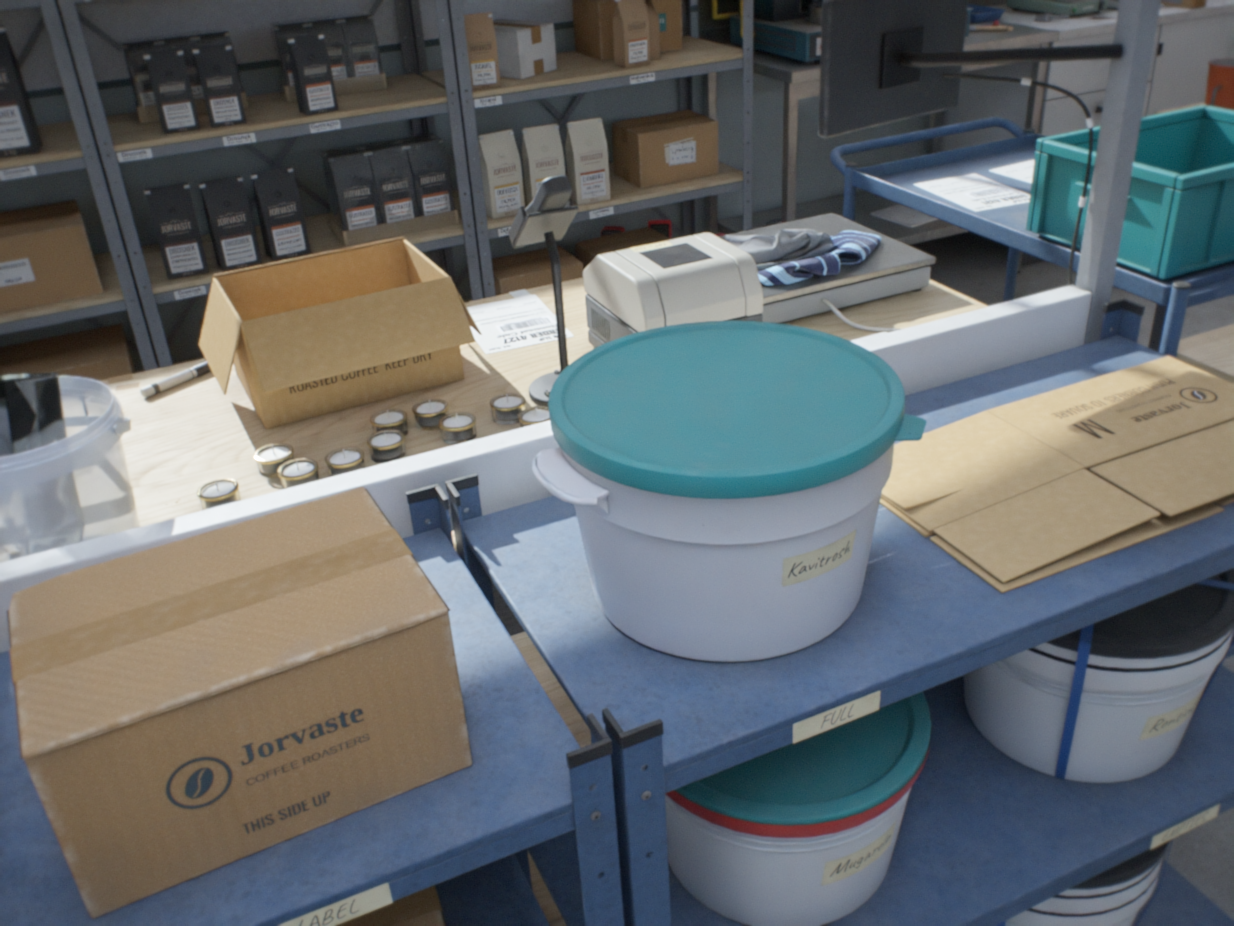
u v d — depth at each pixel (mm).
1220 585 1343
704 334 1152
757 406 1006
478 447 1284
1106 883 1433
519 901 1294
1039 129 4160
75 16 2823
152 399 1707
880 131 4569
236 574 908
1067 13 4141
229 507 1198
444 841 862
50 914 823
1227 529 1164
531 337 1831
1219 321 3916
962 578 1116
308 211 3737
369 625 839
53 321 3109
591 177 3626
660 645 1034
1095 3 4175
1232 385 1392
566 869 1330
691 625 1002
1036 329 1564
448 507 1210
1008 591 1094
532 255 3922
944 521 1189
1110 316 1577
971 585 1105
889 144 2461
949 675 1030
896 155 4653
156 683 794
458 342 1592
